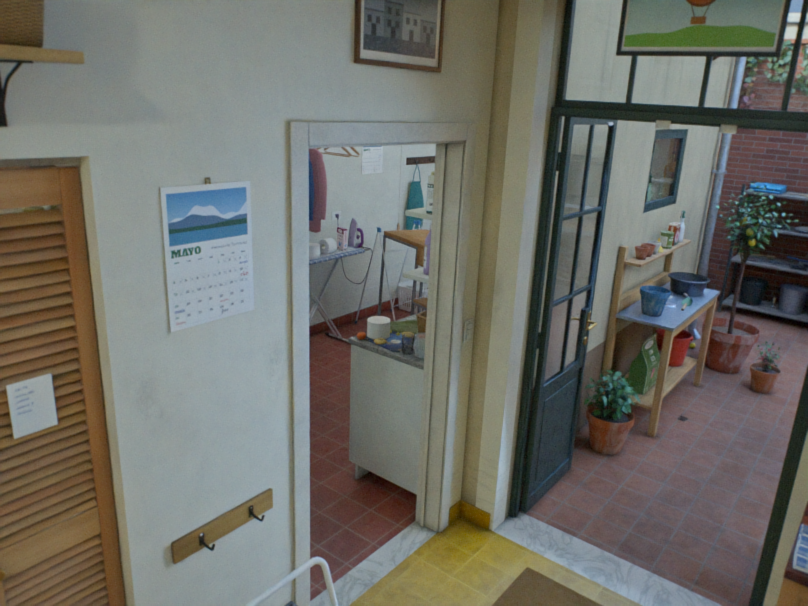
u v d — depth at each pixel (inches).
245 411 85.50
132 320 69.63
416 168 270.57
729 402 205.02
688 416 194.07
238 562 90.66
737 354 223.40
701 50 93.64
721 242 309.10
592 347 175.95
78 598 74.18
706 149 224.32
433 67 100.10
